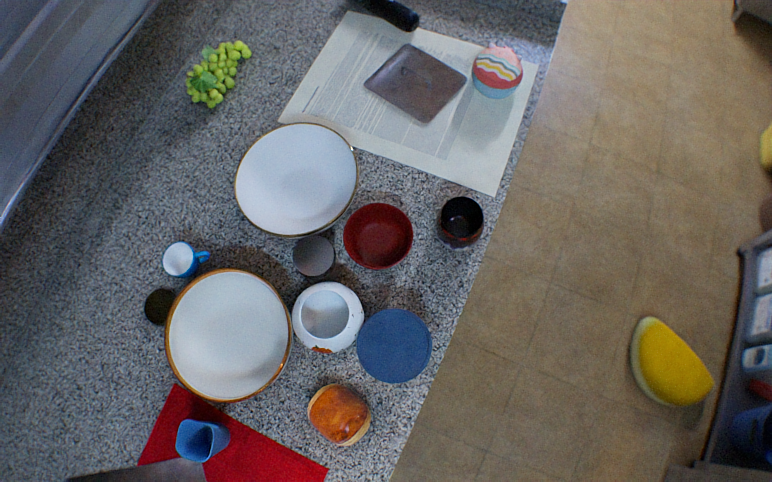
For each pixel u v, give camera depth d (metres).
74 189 0.847
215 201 0.888
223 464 0.717
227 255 0.847
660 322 1.412
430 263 0.809
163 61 0.950
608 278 1.612
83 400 0.771
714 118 1.806
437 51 0.968
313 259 0.730
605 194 1.726
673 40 1.977
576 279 1.624
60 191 0.811
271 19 1.049
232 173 0.906
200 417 0.747
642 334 1.434
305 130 0.847
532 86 0.920
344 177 0.849
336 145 0.843
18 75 0.408
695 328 1.509
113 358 0.796
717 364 1.451
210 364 0.765
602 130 1.825
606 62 1.948
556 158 1.797
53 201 0.802
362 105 0.933
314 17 1.037
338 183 0.858
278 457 0.716
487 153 0.872
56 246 0.849
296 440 0.725
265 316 0.790
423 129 0.902
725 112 1.813
